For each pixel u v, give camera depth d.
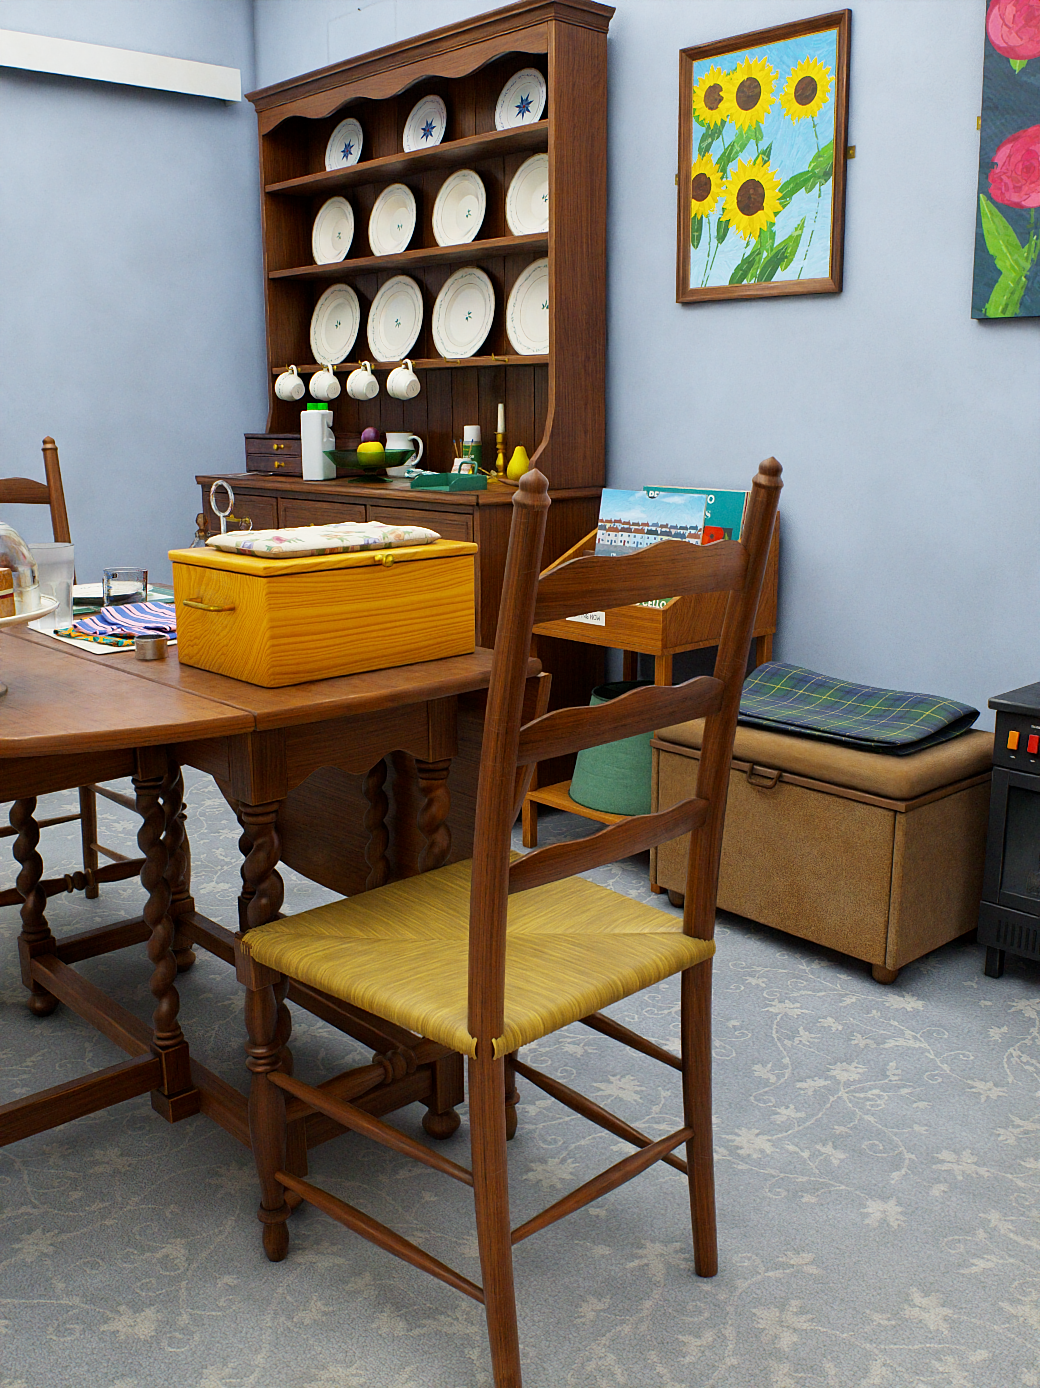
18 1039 2.214
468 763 1.867
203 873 3.012
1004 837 2.343
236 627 1.574
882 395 2.736
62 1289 1.575
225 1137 1.918
